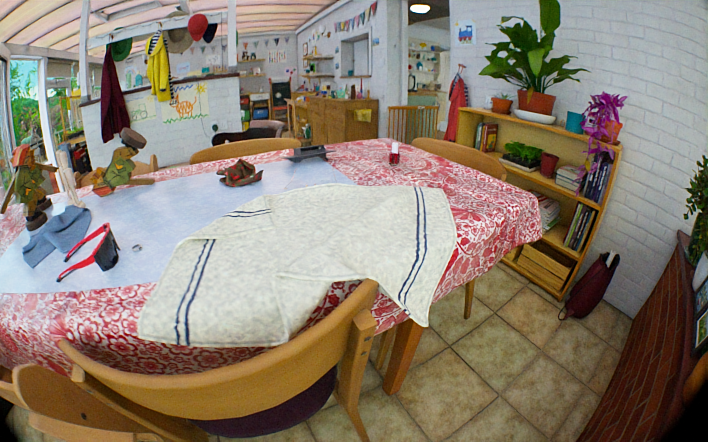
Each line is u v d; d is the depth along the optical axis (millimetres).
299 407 375
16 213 414
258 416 343
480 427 522
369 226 449
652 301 481
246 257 386
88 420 114
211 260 372
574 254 926
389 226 470
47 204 484
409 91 3087
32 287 199
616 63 689
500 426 498
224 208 551
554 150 1195
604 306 827
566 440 301
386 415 644
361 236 418
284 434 567
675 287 296
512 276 1262
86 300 237
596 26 719
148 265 346
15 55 777
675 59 315
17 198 309
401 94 2759
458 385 719
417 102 3049
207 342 255
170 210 533
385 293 337
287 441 542
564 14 873
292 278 332
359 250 388
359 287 291
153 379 143
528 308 1011
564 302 971
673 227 471
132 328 224
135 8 1862
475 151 872
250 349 302
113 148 1624
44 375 87
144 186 674
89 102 1375
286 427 340
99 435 146
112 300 256
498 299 1116
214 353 279
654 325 334
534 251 1169
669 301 299
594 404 371
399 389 727
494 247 507
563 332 800
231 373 172
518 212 525
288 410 366
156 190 645
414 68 5029
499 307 1064
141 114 1665
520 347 811
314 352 229
